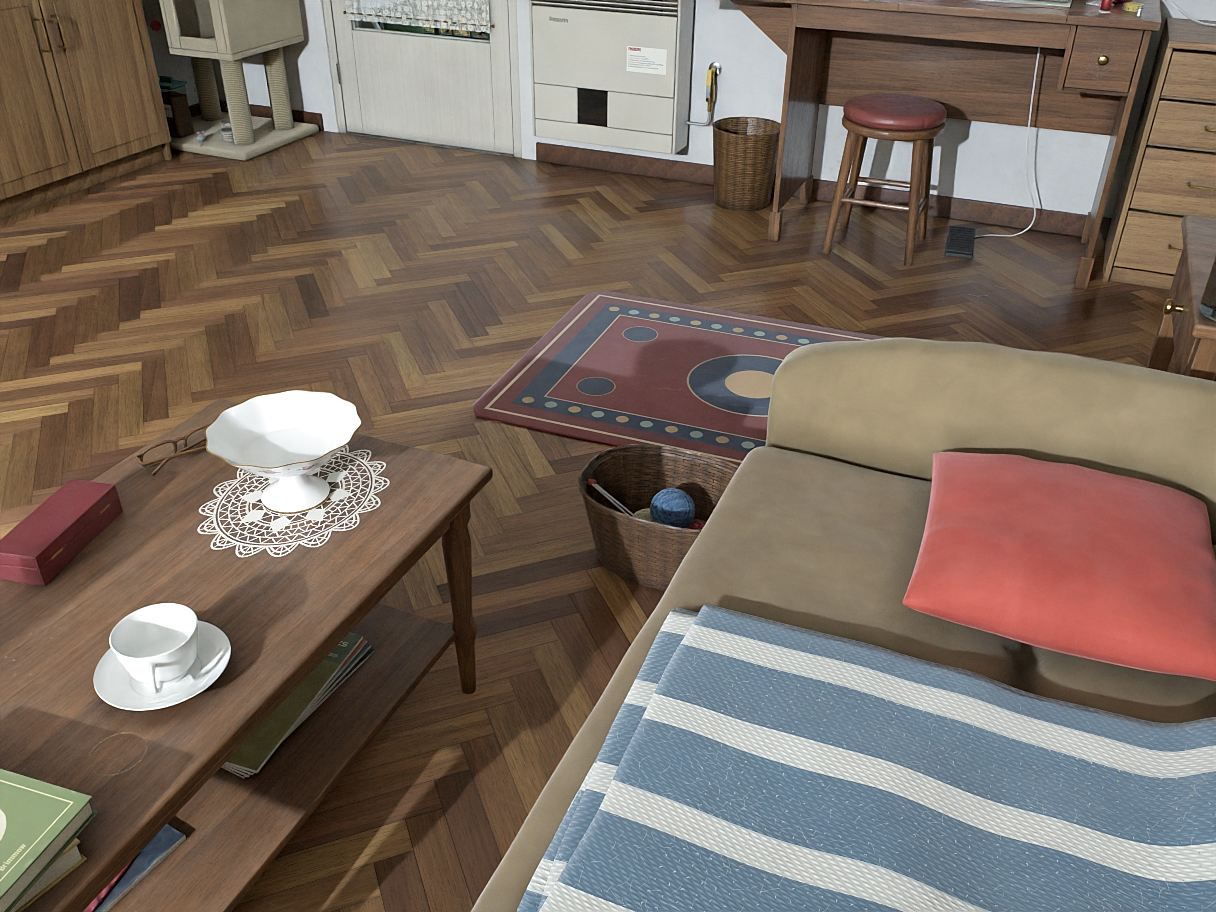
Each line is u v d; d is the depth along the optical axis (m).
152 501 1.428
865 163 3.696
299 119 4.571
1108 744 1.028
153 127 4.040
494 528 2.088
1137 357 2.753
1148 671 1.138
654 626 1.205
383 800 1.520
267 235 3.471
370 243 3.415
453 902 1.380
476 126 4.261
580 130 3.906
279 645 1.188
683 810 0.957
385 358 2.717
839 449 1.532
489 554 2.016
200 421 1.611
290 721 1.440
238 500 1.432
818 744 1.018
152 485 1.461
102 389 2.564
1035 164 3.474
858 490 1.441
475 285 3.128
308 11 4.309
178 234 3.473
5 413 2.461
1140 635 1.094
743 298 3.060
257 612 1.235
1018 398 1.400
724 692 1.080
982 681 1.095
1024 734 1.044
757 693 1.078
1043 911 0.879
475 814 1.500
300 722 1.463
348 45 4.320
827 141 3.712
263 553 1.332
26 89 3.516
